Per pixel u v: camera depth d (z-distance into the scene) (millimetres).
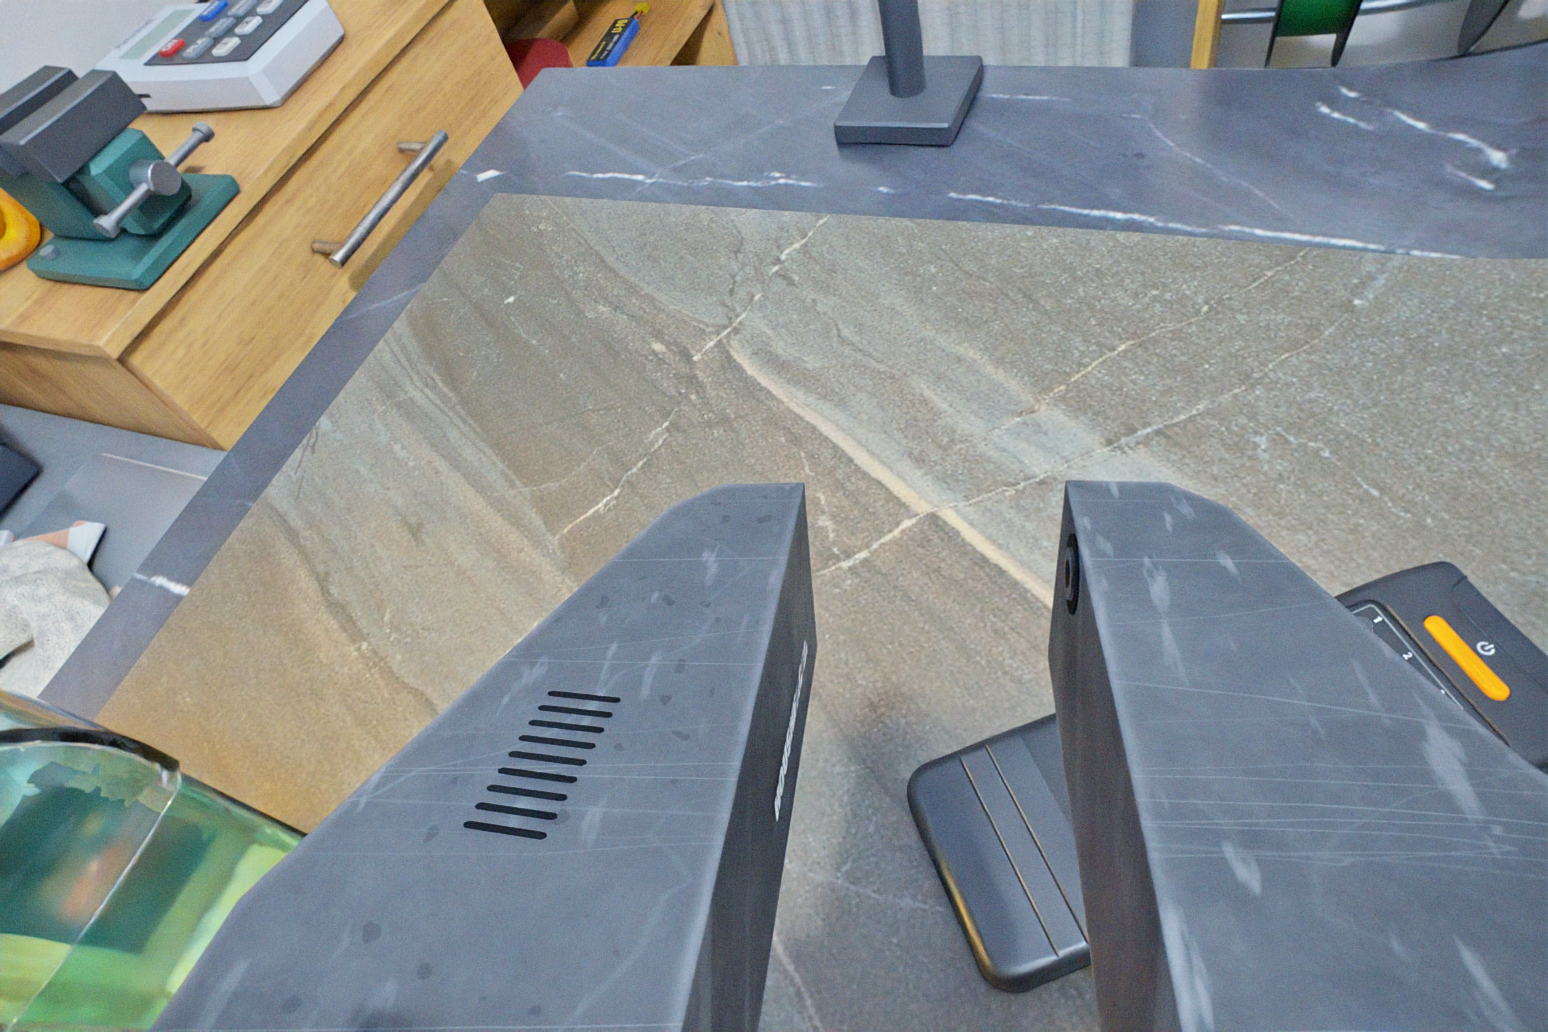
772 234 436
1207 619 79
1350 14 908
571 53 1226
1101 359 348
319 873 66
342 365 464
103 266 623
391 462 412
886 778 280
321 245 735
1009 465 332
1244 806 63
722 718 74
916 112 446
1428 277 333
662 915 60
